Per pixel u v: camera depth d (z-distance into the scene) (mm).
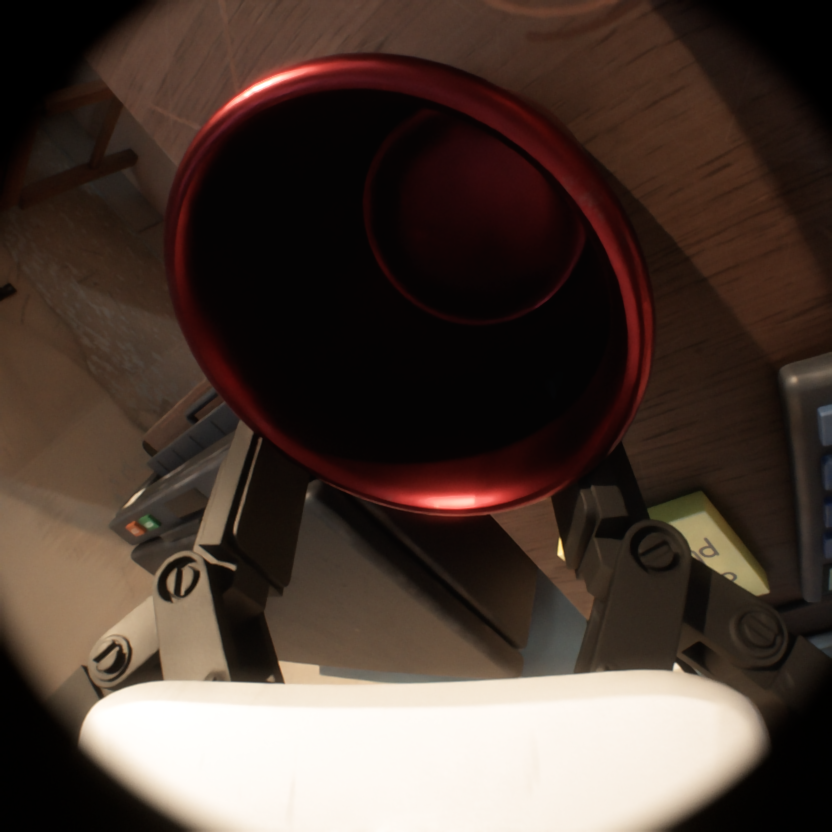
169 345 1009
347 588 317
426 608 300
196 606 76
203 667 68
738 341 131
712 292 125
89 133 980
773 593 203
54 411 774
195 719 51
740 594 70
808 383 118
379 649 391
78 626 683
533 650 440
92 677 73
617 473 90
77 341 847
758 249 113
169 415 528
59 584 685
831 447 127
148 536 434
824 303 115
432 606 299
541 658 427
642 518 82
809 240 106
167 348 1002
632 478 88
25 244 807
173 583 80
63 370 809
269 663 88
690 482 174
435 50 106
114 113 783
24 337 765
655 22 88
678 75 94
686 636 71
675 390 150
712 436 157
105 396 860
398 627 339
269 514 100
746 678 64
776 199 103
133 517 411
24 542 663
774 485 161
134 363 930
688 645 72
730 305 125
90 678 75
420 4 100
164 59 125
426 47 106
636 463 176
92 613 709
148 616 81
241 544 86
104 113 933
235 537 84
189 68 125
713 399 147
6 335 738
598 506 77
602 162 113
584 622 428
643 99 100
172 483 347
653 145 106
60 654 641
